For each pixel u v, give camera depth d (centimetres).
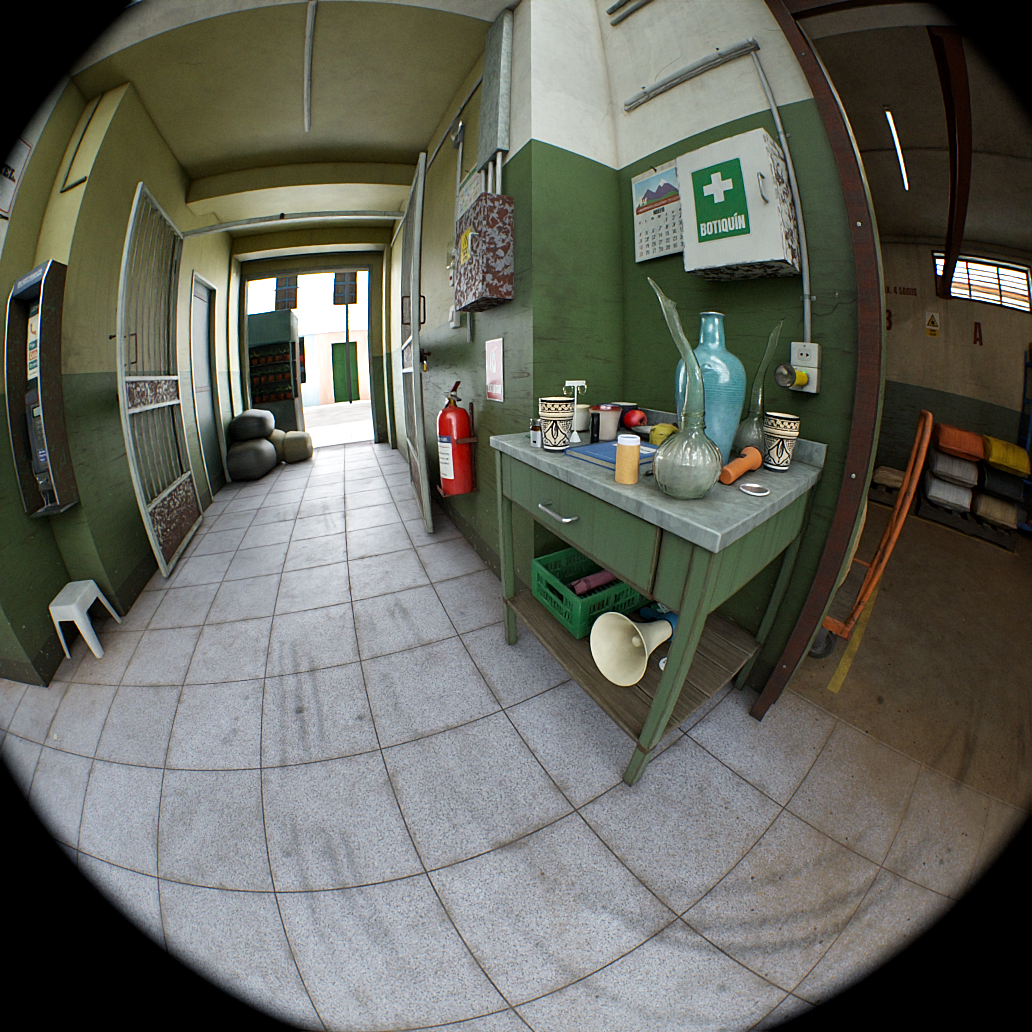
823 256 55.5
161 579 118.1
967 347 151.3
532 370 108.4
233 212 204.0
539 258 99.5
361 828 45.6
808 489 65.8
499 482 102.8
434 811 55.0
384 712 84.5
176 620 95.0
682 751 70.5
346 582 151.9
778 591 77.5
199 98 53.3
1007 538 90.2
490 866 41.6
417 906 28.3
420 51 93.0
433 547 191.8
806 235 57.4
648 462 72.6
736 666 76.0
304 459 378.1
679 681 50.1
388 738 75.4
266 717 69.9
